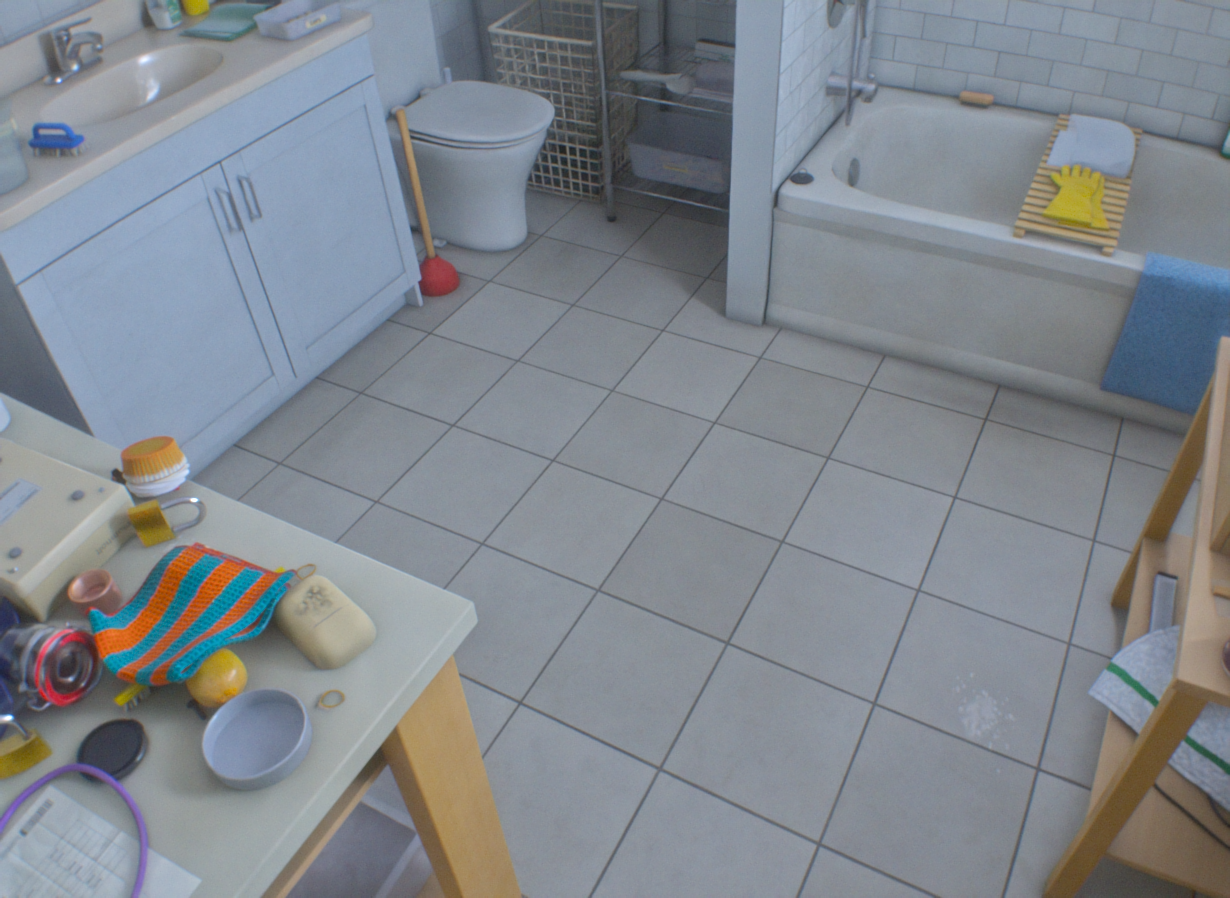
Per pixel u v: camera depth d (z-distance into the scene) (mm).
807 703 1831
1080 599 1992
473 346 2726
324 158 2350
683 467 2326
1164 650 1609
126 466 996
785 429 2414
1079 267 2216
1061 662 1879
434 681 911
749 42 2243
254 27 2248
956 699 1827
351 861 1332
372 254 2606
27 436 1115
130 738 804
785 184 2501
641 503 2238
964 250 2327
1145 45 2519
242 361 2307
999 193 2857
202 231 2093
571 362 2654
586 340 2728
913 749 1753
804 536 2145
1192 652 1117
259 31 2237
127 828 750
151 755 800
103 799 769
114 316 1957
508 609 2021
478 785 1074
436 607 908
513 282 2967
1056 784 1690
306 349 2481
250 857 733
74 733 816
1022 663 1881
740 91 2329
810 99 2517
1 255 1688
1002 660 1888
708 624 1974
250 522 999
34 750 784
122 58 2165
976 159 2841
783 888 1577
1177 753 1485
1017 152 2781
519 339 2743
